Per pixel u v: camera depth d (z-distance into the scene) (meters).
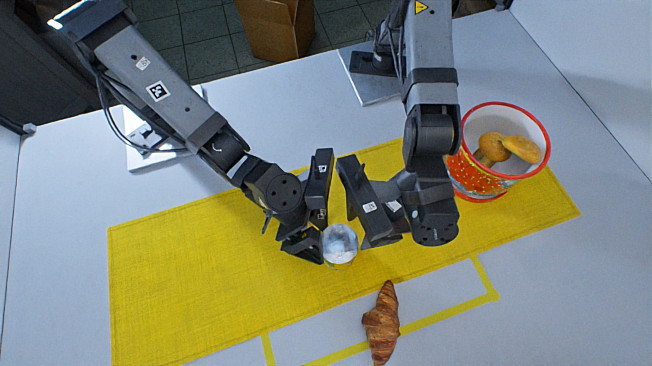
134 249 0.687
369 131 0.814
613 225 0.709
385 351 0.571
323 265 0.672
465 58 0.918
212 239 0.696
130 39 0.408
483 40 0.948
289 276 0.663
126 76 0.411
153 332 0.619
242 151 0.489
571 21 0.822
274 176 0.437
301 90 0.871
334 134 0.811
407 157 0.419
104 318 0.631
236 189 0.746
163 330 0.621
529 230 0.703
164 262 0.675
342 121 0.827
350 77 0.874
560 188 0.745
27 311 0.637
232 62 1.931
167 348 0.607
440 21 0.428
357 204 0.416
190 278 0.662
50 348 0.609
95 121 0.829
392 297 0.613
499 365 0.595
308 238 0.513
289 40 1.724
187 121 0.448
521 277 0.662
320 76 0.891
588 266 0.671
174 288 0.653
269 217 0.500
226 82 0.883
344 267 0.644
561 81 0.882
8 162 0.752
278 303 0.641
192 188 0.749
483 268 0.670
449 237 0.410
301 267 0.670
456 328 0.622
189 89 0.450
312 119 0.830
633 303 0.640
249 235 0.699
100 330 0.622
